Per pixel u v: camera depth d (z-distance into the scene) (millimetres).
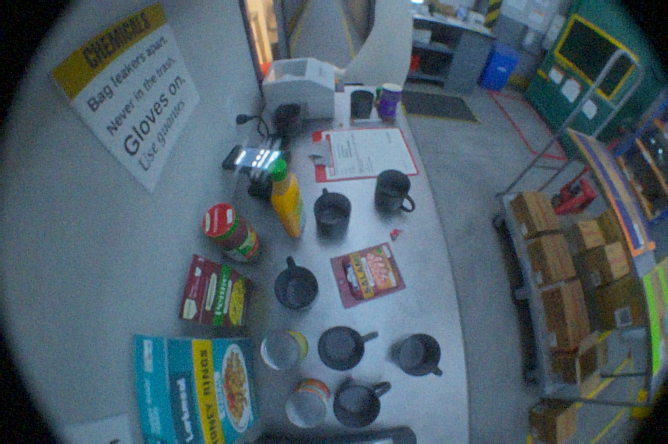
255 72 721
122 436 115
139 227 251
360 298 476
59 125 97
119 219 210
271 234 564
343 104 813
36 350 58
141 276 247
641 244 454
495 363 1156
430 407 386
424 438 351
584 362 783
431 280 520
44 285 88
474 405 1037
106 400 122
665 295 334
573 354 781
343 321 476
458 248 1524
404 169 664
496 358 1171
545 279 1074
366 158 678
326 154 672
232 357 343
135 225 242
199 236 427
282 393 399
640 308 550
